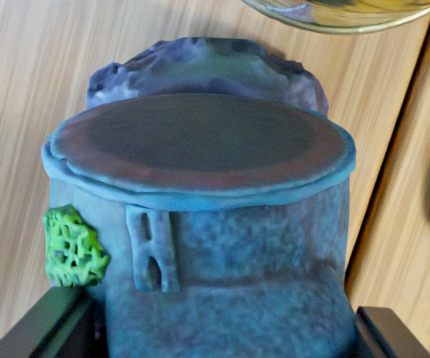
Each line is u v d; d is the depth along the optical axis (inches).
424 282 7.12
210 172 4.18
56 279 4.53
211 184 4.07
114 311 4.11
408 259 7.08
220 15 6.71
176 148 4.42
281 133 4.77
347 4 4.85
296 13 6.00
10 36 6.78
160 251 4.03
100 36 6.76
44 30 6.76
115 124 4.86
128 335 3.92
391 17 5.57
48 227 4.58
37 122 6.92
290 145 4.60
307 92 6.04
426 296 7.14
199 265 4.10
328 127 5.13
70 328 3.77
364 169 6.93
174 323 3.97
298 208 4.22
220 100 5.46
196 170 4.19
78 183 4.18
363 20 5.72
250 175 4.18
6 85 6.86
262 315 4.05
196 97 5.59
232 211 4.03
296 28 6.71
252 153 4.42
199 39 6.11
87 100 6.25
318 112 5.52
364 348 3.89
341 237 4.69
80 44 6.78
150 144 4.49
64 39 6.77
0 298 7.24
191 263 4.10
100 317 4.38
